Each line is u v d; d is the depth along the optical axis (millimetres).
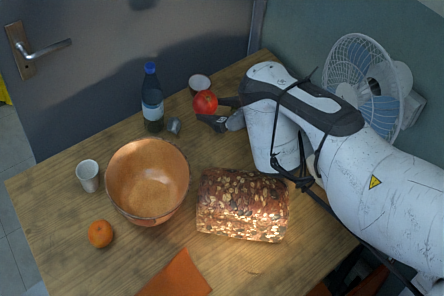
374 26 1122
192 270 984
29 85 1091
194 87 1341
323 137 527
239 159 1201
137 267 986
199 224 1012
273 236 1010
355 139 509
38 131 1198
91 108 1284
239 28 1551
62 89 1169
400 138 1187
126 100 1367
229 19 1482
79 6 1057
